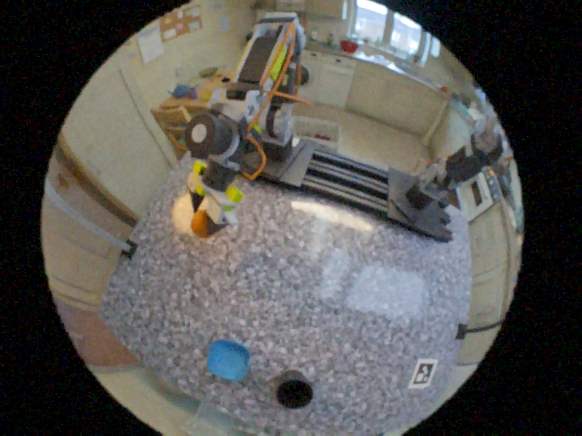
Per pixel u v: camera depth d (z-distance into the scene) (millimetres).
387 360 362
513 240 492
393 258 490
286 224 537
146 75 938
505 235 585
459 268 464
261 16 1585
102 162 610
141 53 710
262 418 298
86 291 886
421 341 374
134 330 381
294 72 354
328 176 597
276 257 494
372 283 460
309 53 1694
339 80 1901
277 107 426
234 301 440
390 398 304
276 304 439
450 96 1394
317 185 550
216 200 321
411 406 270
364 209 547
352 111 2321
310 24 1593
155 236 515
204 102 1178
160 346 371
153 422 276
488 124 147
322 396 329
